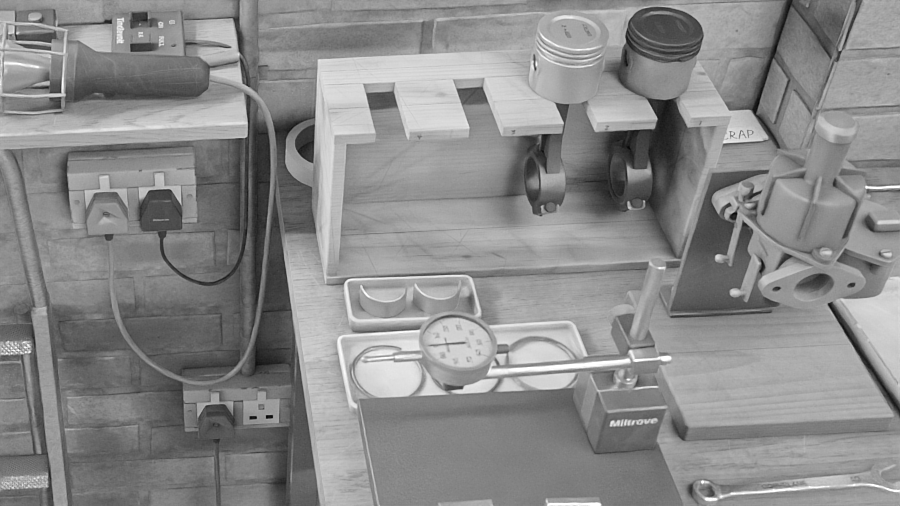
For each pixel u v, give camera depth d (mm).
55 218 1511
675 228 1240
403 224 1293
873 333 1172
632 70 1150
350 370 1156
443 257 1254
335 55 1378
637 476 1009
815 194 958
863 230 1031
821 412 1080
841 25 1254
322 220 1242
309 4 1336
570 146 1282
